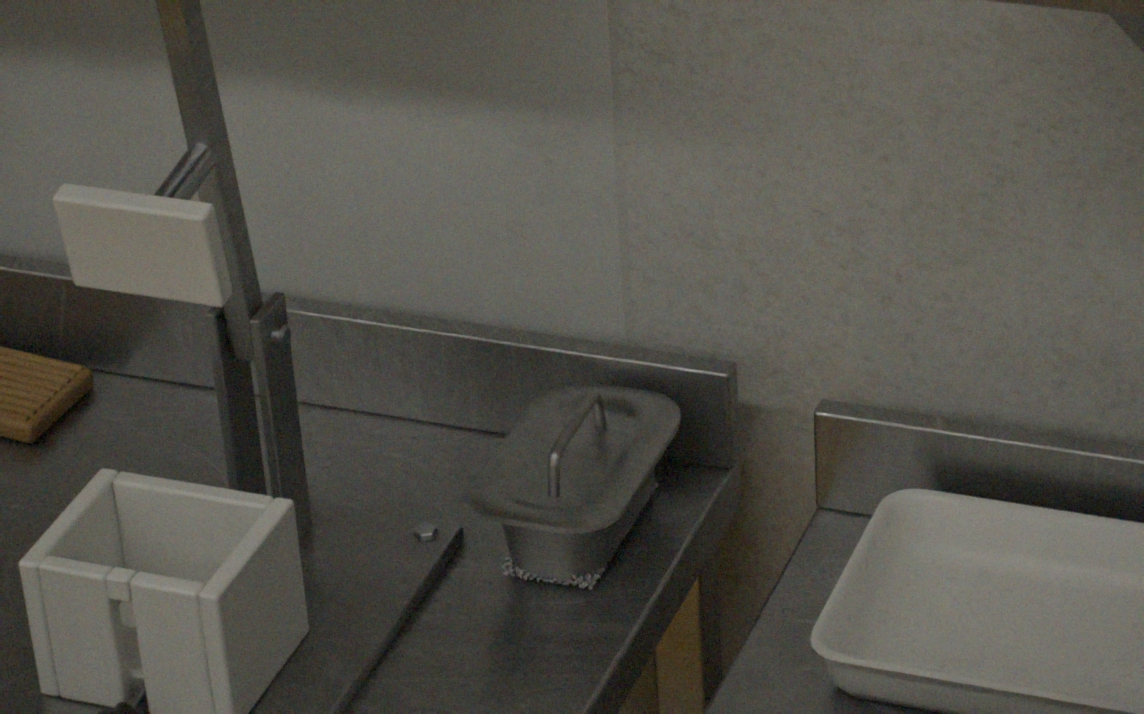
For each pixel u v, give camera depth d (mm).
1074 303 2307
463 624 2254
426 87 2404
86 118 2527
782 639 2254
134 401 2517
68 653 2163
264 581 2156
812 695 2200
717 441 2385
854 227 2338
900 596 2284
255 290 2224
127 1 2458
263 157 2487
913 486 2345
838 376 2406
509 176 2418
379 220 2479
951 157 2282
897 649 2233
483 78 2383
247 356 2246
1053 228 2282
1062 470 2295
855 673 2171
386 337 2442
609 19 2324
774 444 2457
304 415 2488
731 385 2362
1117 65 2203
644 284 2425
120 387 2535
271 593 2168
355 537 2327
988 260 2313
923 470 2335
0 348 2549
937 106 2266
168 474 2430
